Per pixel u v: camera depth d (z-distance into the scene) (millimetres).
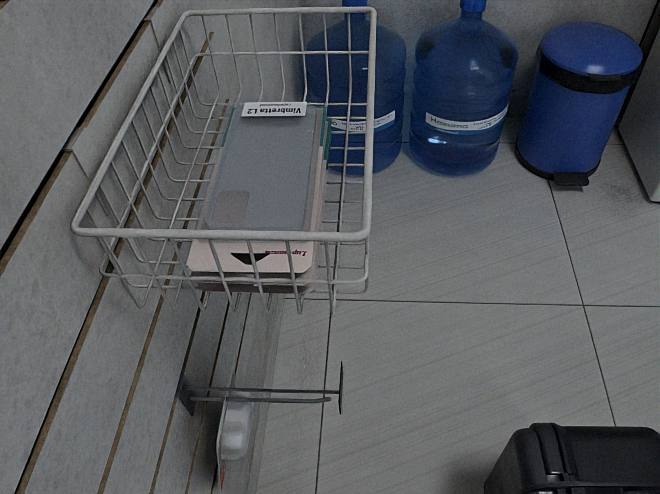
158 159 501
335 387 1148
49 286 332
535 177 1540
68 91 348
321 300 1297
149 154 463
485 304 1266
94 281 387
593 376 1131
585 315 1232
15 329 300
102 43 390
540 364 1157
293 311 1281
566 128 1388
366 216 336
